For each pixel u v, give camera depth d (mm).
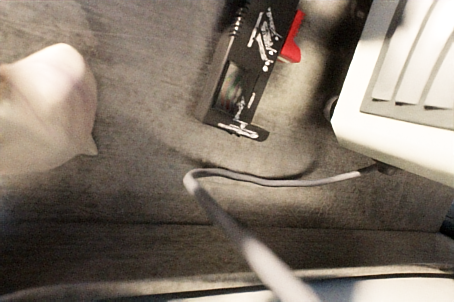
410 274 286
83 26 155
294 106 230
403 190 331
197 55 185
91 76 132
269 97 218
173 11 172
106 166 181
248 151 224
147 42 170
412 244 316
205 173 193
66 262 145
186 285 160
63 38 152
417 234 357
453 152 140
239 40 171
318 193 272
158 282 152
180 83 186
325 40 224
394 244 300
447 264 293
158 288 153
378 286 244
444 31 151
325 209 283
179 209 213
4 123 114
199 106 187
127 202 194
